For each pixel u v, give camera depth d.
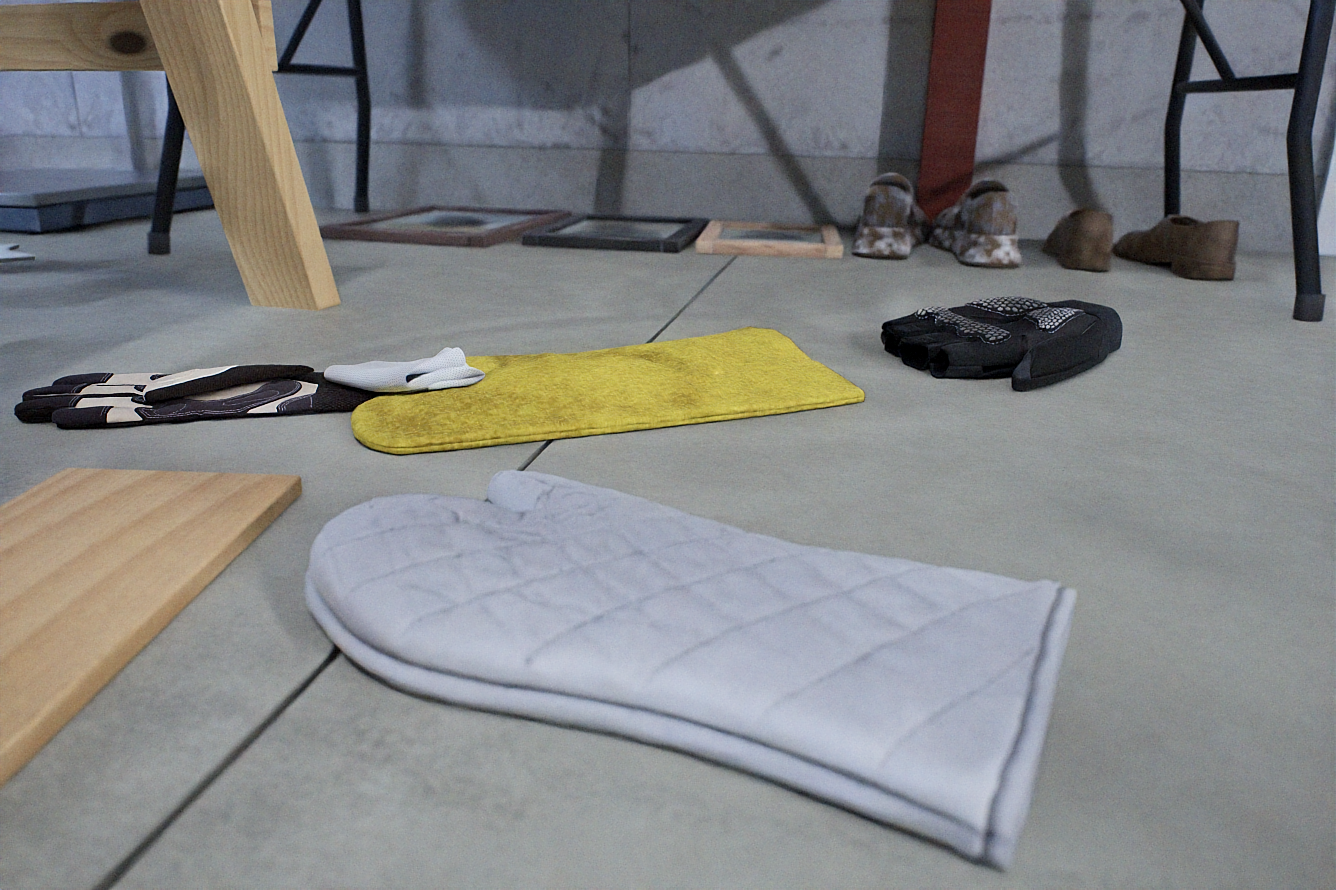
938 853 0.297
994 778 0.291
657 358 0.778
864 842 0.301
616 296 1.134
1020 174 1.703
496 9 1.795
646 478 0.590
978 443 0.664
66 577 0.428
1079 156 1.673
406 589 0.388
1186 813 0.316
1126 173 1.667
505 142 1.873
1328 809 0.318
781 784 0.326
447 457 0.617
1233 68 1.582
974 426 0.699
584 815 0.310
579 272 1.287
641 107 1.799
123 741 0.339
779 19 1.701
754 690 0.332
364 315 1.010
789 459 0.626
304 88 1.920
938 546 0.507
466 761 0.334
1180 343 0.967
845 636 0.360
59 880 0.278
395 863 0.289
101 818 0.303
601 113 1.818
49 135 2.071
